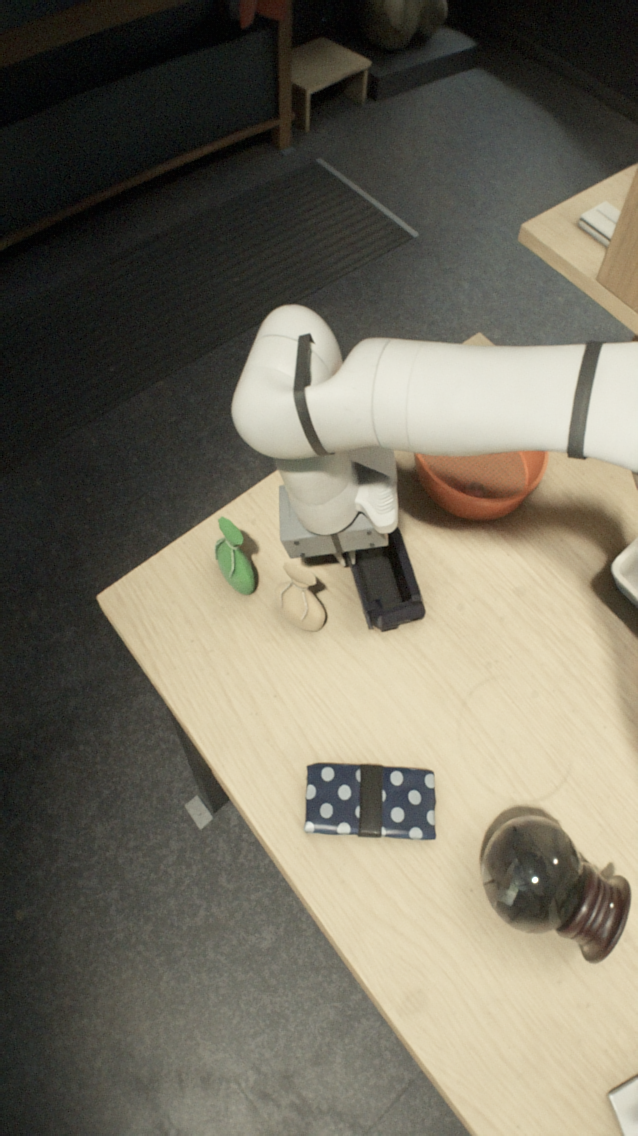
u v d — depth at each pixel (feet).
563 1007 2.080
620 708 2.555
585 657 2.642
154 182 7.900
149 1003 4.107
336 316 6.988
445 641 2.627
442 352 1.461
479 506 2.780
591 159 8.944
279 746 2.392
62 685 4.986
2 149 6.057
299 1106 3.920
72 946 4.212
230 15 7.359
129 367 6.440
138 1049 3.986
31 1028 3.977
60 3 5.449
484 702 2.525
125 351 6.533
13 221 6.625
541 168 8.688
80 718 4.885
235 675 2.499
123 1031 4.022
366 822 2.249
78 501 5.725
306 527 2.214
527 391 1.343
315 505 2.057
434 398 1.447
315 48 8.696
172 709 2.457
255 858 4.548
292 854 2.232
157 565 2.683
